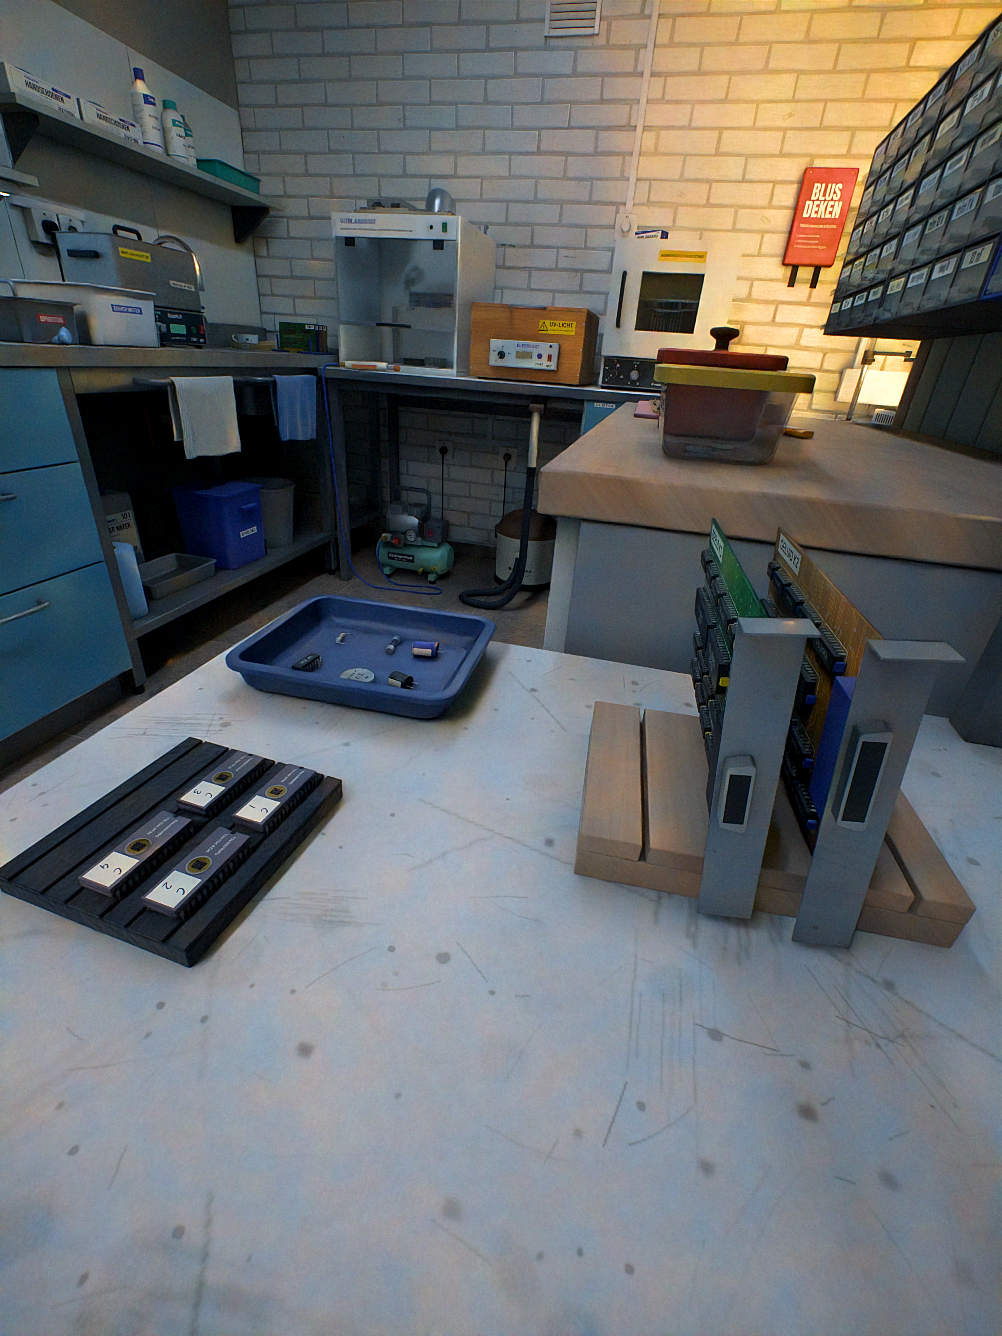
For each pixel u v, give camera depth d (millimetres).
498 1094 164
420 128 2352
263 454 3027
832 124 2055
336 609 421
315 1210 139
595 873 233
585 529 392
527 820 262
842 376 2352
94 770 272
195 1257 131
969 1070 178
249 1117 155
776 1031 184
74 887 203
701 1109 164
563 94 2196
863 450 609
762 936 215
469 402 2771
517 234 2429
